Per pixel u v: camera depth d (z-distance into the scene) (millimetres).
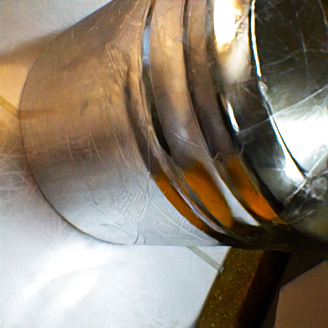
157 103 101
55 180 143
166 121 100
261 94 90
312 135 93
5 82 151
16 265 147
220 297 1472
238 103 89
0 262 145
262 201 95
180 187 107
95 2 173
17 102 153
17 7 156
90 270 161
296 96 92
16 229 149
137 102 107
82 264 160
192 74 93
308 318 84
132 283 170
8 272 146
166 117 100
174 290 180
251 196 96
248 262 1551
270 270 1605
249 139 90
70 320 155
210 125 92
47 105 138
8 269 146
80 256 160
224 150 93
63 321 154
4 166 149
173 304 179
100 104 117
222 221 107
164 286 177
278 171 93
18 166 151
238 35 90
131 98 108
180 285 181
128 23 111
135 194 121
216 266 192
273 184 93
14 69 153
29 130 147
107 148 119
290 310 88
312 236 100
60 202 149
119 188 124
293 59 92
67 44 139
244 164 92
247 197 97
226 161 94
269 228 101
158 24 101
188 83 93
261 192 94
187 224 119
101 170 125
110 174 123
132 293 170
